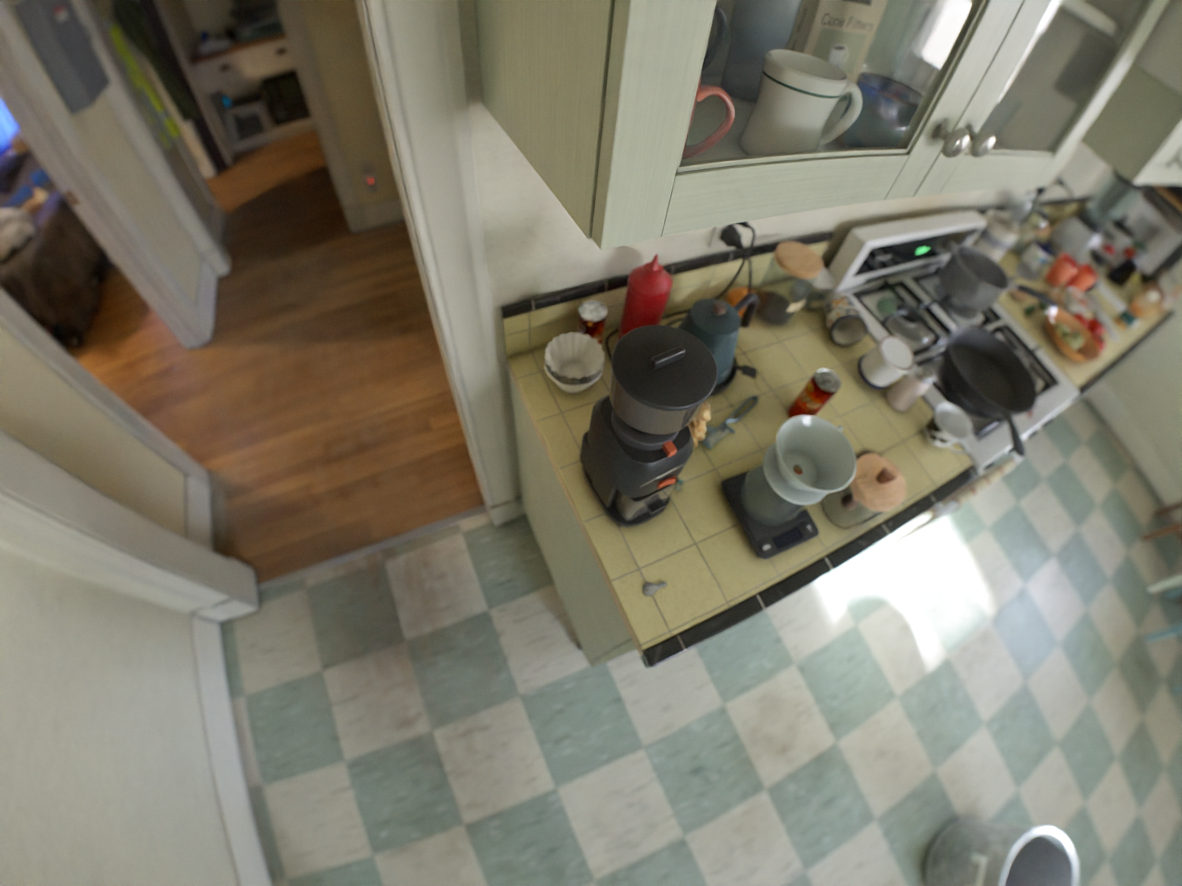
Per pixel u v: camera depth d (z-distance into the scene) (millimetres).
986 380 922
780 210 399
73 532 784
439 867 1142
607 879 1141
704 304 825
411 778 1269
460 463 1823
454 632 1503
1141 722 1247
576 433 849
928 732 1333
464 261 698
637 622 685
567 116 324
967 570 1637
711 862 1163
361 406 1944
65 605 840
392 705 1376
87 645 864
